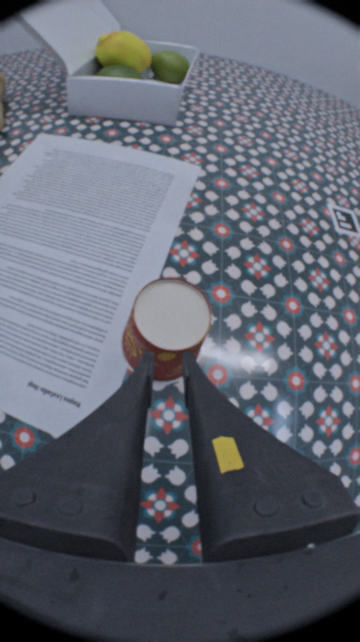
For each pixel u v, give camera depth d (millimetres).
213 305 250
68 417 198
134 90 293
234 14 394
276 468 56
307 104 465
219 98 402
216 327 242
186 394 115
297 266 280
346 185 359
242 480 53
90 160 298
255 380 230
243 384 227
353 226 323
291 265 279
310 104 469
